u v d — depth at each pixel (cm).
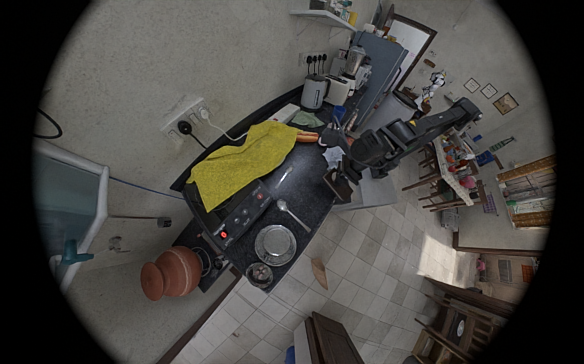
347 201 102.1
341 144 27.5
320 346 33.3
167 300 21.1
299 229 37.5
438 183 101.7
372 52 75.1
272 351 41.7
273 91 57.5
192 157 39.2
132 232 20.9
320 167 49.5
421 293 61.0
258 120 62.2
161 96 17.9
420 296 59.3
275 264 27.7
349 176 27.6
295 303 73.0
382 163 49.7
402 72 207.9
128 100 11.0
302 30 35.2
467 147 92.0
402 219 114.3
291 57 48.2
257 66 38.3
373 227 111.4
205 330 44.0
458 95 89.9
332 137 25.8
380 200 53.1
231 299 69.2
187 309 24.5
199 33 14.9
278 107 68.9
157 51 10.6
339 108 60.6
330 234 108.9
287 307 70.4
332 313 66.3
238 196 35.9
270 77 48.5
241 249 32.8
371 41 66.7
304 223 38.6
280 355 39.4
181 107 25.0
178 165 34.4
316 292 79.1
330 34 53.1
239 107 46.4
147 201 25.9
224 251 31.7
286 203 41.1
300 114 65.2
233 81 35.1
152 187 26.6
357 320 59.1
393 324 48.4
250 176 39.0
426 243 94.3
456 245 77.5
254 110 55.8
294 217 38.5
